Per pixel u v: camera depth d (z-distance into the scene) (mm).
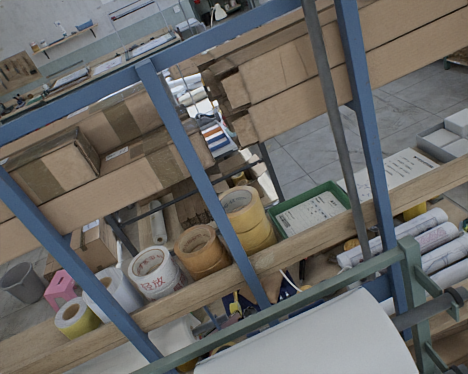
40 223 628
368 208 826
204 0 9685
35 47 5806
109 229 3443
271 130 690
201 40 573
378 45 660
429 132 972
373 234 1424
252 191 846
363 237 795
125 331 795
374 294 979
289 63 637
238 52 674
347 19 585
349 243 1386
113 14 6000
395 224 1382
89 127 704
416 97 3555
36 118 570
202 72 774
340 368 599
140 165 662
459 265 1117
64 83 5657
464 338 1396
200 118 2820
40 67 6117
